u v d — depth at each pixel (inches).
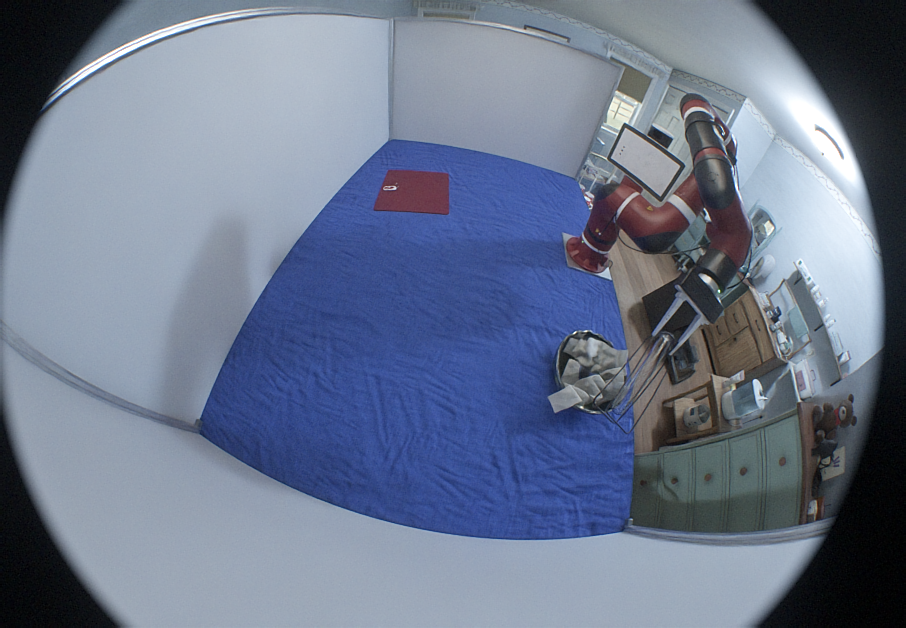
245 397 22.06
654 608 3.23
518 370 26.75
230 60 10.55
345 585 6.49
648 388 59.14
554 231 40.57
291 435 20.93
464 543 15.58
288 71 18.16
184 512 5.54
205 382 20.69
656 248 22.45
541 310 31.26
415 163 49.20
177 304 16.04
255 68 13.83
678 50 32.46
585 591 6.79
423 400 24.32
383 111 47.13
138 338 11.78
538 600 6.69
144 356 12.48
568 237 39.67
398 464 20.86
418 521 18.15
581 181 80.14
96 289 7.11
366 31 26.04
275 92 18.40
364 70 32.48
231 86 12.68
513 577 9.58
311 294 29.64
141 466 5.90
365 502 18.62
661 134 17.31
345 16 19.55
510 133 49.90
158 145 8.97
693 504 22.51
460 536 17.37
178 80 7.19
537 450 22.26
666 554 8.27
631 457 21.60
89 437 3.49
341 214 38.16
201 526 5.50
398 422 22.96
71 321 4.89
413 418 23.29
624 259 88.61
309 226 36.28
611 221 28.46
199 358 19.67
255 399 22.16
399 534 15.28
